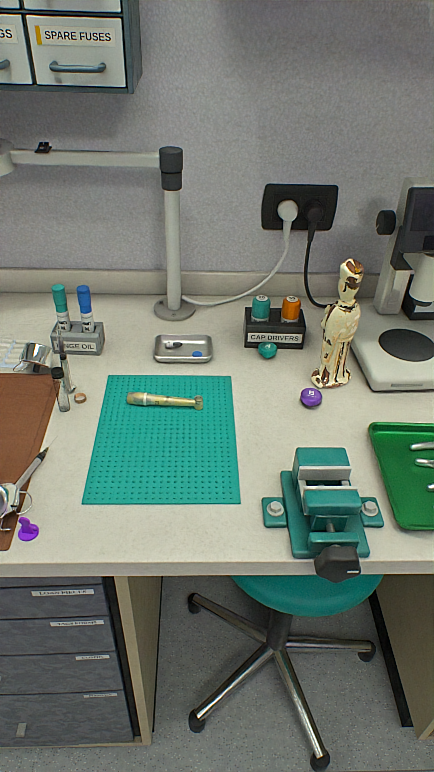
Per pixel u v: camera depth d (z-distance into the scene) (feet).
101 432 2.472
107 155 2.715
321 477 2.122
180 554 2.002
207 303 3.364
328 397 2.741
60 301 2.791
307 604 2.946
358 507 1.961
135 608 2.716
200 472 2.308
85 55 2.245
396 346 2.921
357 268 2.433
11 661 2.894
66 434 2.472
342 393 2.769
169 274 3.153
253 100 2.823
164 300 3.392
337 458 2.133
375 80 2.778
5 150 2.698
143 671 3.178
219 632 4.741
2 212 3.171
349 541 1.944
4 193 3.100
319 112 2.869
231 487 2.247
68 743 3.750
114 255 3.367
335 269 3.473
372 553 2.032
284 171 3.063
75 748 4.021
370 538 2.084
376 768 3.984
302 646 4.377
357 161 3.039
